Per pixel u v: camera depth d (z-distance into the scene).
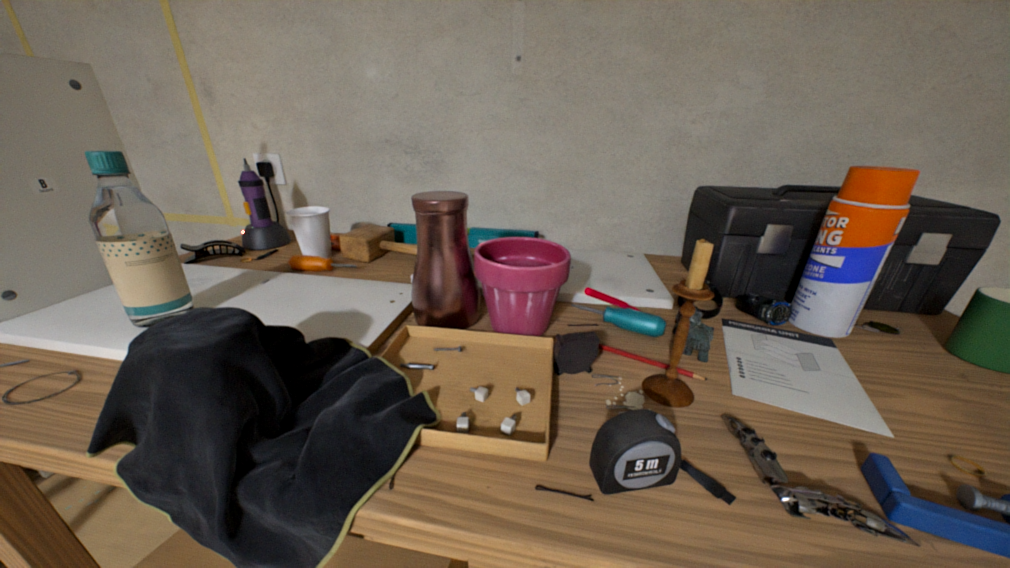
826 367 0.483
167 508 0.351
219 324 0.354
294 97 0.934
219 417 0.310
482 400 0.410
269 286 0.660
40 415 0.391
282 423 0.371
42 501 0.599
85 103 0.602
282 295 0.626
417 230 0.517
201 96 0.978
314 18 0.849
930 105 0.713
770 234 0.609
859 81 0.718
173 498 0.337
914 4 0.660
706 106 0.781
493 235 0.911
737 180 0.828
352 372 0.420
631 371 0.474
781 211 0.599
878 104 0.727
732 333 0.560
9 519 0.564
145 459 0.318
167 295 0.515
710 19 0.720
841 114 0.744
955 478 0.335
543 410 0.402
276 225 0.920
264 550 0.325
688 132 0.806
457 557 0.384
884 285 0.618
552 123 0.849
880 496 0.309
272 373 0.358
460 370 0.465
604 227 0.926
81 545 0.655
